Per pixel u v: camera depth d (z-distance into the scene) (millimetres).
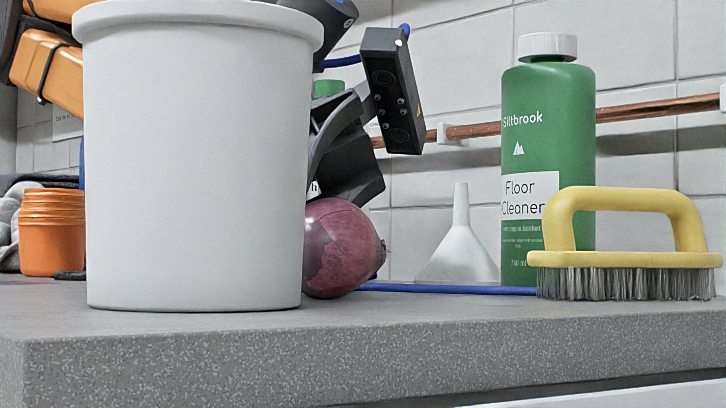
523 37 896
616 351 616
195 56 576
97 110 598
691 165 921
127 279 581
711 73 908
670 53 942
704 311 667
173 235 575
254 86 588
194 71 576
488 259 1001
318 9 813
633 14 977
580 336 598
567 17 1042
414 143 859
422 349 529
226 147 580
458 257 990
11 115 2325
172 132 575
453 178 1169
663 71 948
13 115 2328
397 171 1248
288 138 608
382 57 782
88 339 425
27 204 1192
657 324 639
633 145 972
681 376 667
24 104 2294
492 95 1124
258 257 591
